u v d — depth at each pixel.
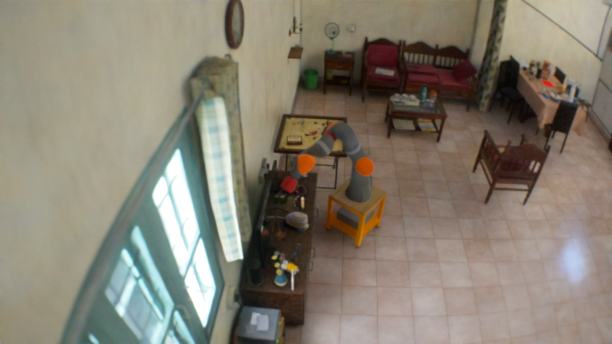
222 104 1.453
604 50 5.020
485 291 3.116
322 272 3.343
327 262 3.433
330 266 3.397
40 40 0.561
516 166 3.862
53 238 0.673
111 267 0.943
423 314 2.973
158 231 1.271
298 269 2.714
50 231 0.663
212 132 1.517
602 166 4.661
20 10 0.468
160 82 1.191
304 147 3.751
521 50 5.505
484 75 5.467
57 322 0.642
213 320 1.983
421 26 5.536
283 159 4.642
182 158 1.471
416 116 4.790
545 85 5.080
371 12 5.488
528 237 3.613
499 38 4.888
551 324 2.695
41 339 0.561
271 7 3.113
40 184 0.629
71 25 0.661
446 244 3.590
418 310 3.008
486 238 3.635
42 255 0.625
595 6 4.535
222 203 1.762
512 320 2.825
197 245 1.709
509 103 5.720
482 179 4.389
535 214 3.888
